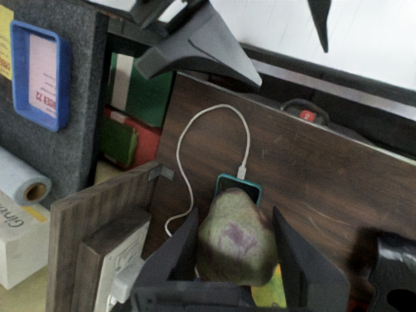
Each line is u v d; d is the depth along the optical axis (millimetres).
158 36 1187
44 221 512
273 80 1008
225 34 169
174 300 119
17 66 430
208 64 146
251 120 334
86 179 495
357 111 907
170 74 835
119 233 324
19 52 424
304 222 337
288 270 145
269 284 326
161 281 119
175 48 114
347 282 110
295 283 131
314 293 113
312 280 113
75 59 395
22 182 452
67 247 278
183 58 120
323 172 310
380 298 281
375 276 277
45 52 412
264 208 359
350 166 295
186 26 130
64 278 299
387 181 282
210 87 348
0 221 479
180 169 403
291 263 137
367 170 288
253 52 1015
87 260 296
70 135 449
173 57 110
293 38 252
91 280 304
